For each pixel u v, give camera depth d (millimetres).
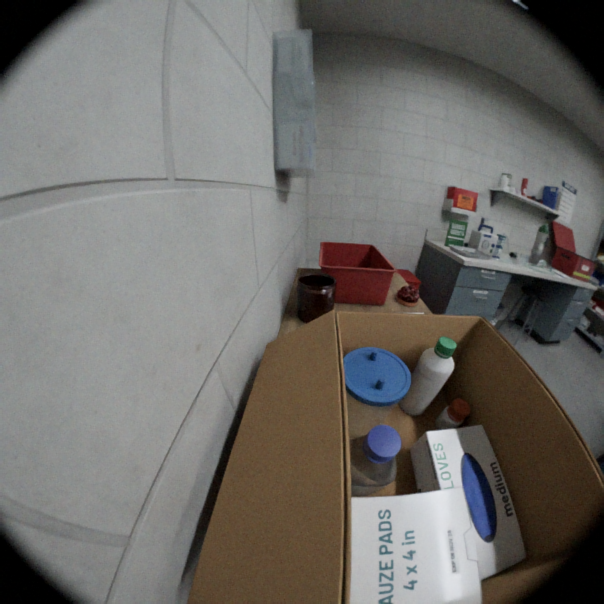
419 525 108
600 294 1137
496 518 110
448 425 290
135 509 77
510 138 946
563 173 875
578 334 1432
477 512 128
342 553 70
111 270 90
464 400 292
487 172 1190
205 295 204
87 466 58
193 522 136
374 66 919
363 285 724
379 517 124
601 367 839
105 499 60
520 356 201
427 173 1333
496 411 222
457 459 205
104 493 61
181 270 160
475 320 303
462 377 333
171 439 137
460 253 1189
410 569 73
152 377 125
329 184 1514
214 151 181
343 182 1491
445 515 109
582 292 957
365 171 1418
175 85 95
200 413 189
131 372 105
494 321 1492
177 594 62
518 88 624
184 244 161
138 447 100
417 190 1426
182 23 61
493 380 246
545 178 1001
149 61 62
